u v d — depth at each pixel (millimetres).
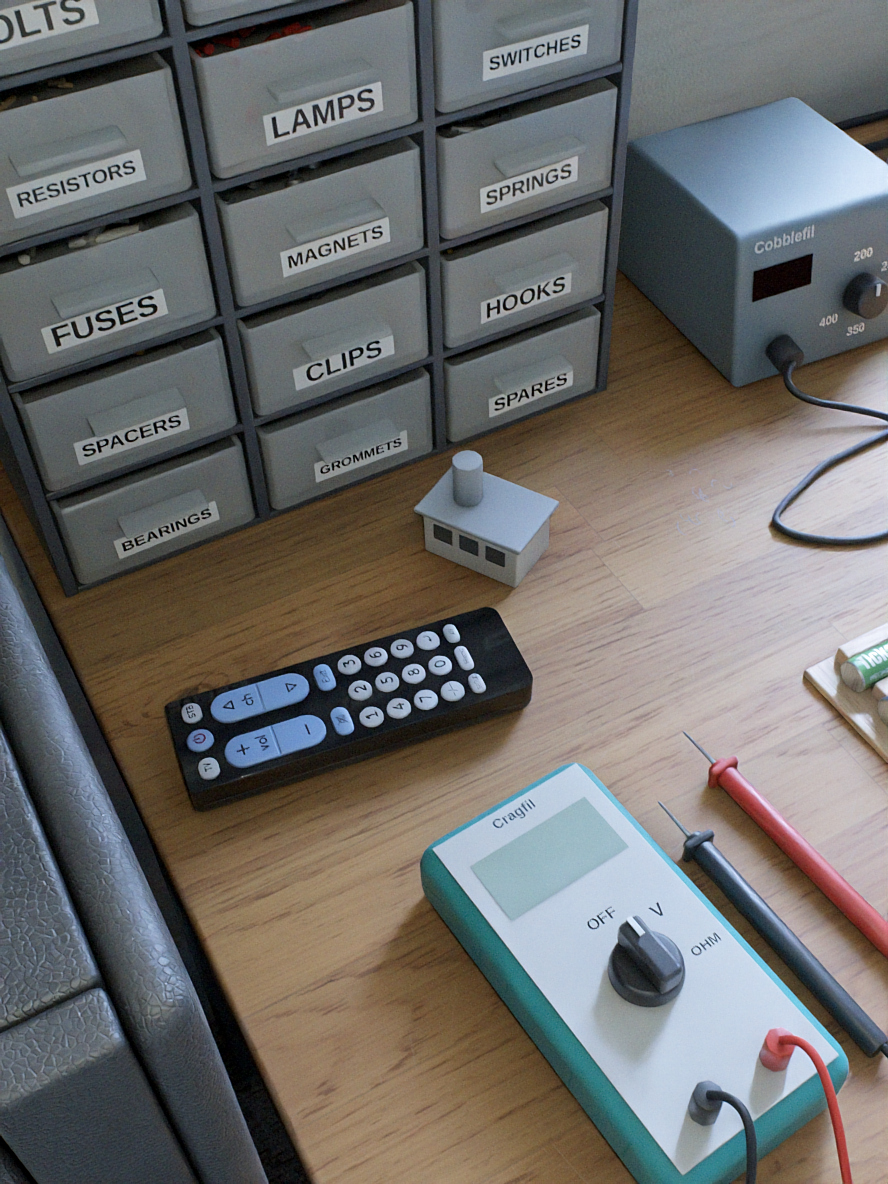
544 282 618
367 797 527
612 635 581
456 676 543
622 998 433
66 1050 191
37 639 251
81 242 567
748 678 563
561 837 474
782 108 724
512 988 444
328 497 646
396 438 638
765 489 642
